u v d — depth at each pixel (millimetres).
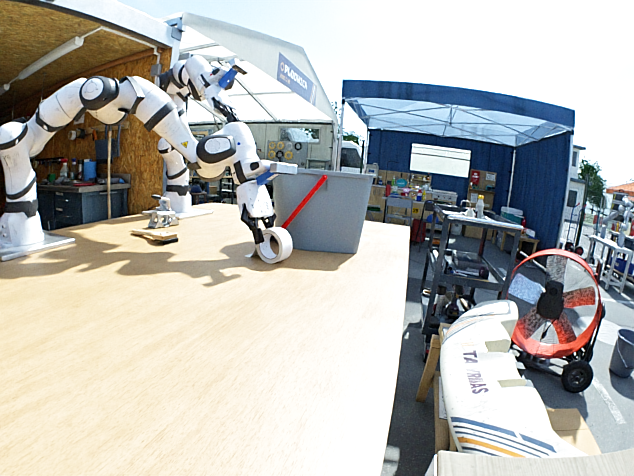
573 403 1180
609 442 820
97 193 2086
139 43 1876
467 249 4878
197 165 855
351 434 289
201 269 756
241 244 1030
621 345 1307
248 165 830
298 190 967
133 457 223
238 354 421
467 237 6056
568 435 966
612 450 762
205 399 323
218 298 600
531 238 4207
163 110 780
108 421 258
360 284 741
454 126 6110
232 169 856
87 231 1039
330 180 948
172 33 1934
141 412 283
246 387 353
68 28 1374
